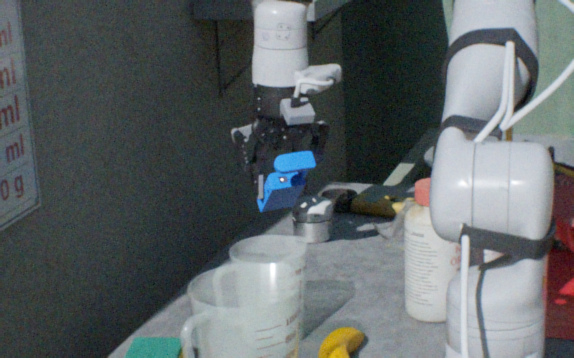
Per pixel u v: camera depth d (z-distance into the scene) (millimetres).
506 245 951
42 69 1352
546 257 978
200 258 1848
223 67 1878
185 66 1747
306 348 1386
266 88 1502
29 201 1338
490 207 947
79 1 1424
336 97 2515
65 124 1413
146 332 1450
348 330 1356
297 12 1474
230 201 1958
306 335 1421
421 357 1346
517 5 1120
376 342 1392
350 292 1542
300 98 1455
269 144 1541
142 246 1643
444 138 993
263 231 1786
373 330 1425
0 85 1262
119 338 1589
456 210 955
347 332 1349
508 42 1062
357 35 2588
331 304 1508
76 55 1428
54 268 1408
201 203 1839
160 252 1703
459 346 1007
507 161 951
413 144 2605
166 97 1690
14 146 1299
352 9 2573
